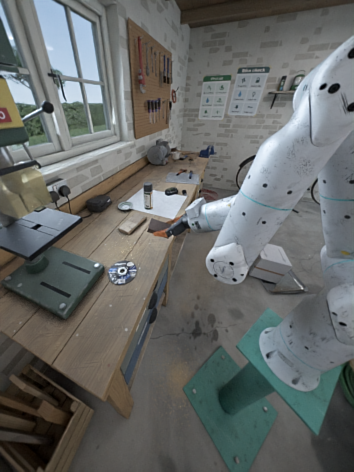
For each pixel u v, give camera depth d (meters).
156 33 1.524
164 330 1.271
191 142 3.161
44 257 0.649
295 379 0.472
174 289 1.553
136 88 1.360
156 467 0.791
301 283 1.575
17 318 0.525
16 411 0.878
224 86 2.557
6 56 0.299
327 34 1.966
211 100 2.709
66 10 0.862
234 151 2.969
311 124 0.237
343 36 1.932
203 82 2.627
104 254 0.748
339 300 0.305
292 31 2.049
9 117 0.313
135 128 1.475
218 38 2.317
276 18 2.044
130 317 0.525
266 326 0.602
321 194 0.339
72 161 0.949
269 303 1.438
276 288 1.554
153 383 1.030
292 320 0.441
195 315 1.360
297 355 0.433
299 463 0.797
